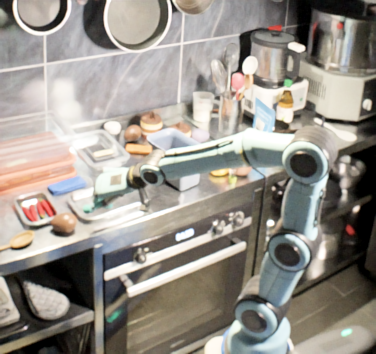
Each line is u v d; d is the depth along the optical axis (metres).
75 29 2.043
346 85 2.394
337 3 2.536
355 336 0.770
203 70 2.451
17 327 1.567
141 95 2.290
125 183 1.484
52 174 1.870
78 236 1.573
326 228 2.704
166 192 1.832
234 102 2.232
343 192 2.469
